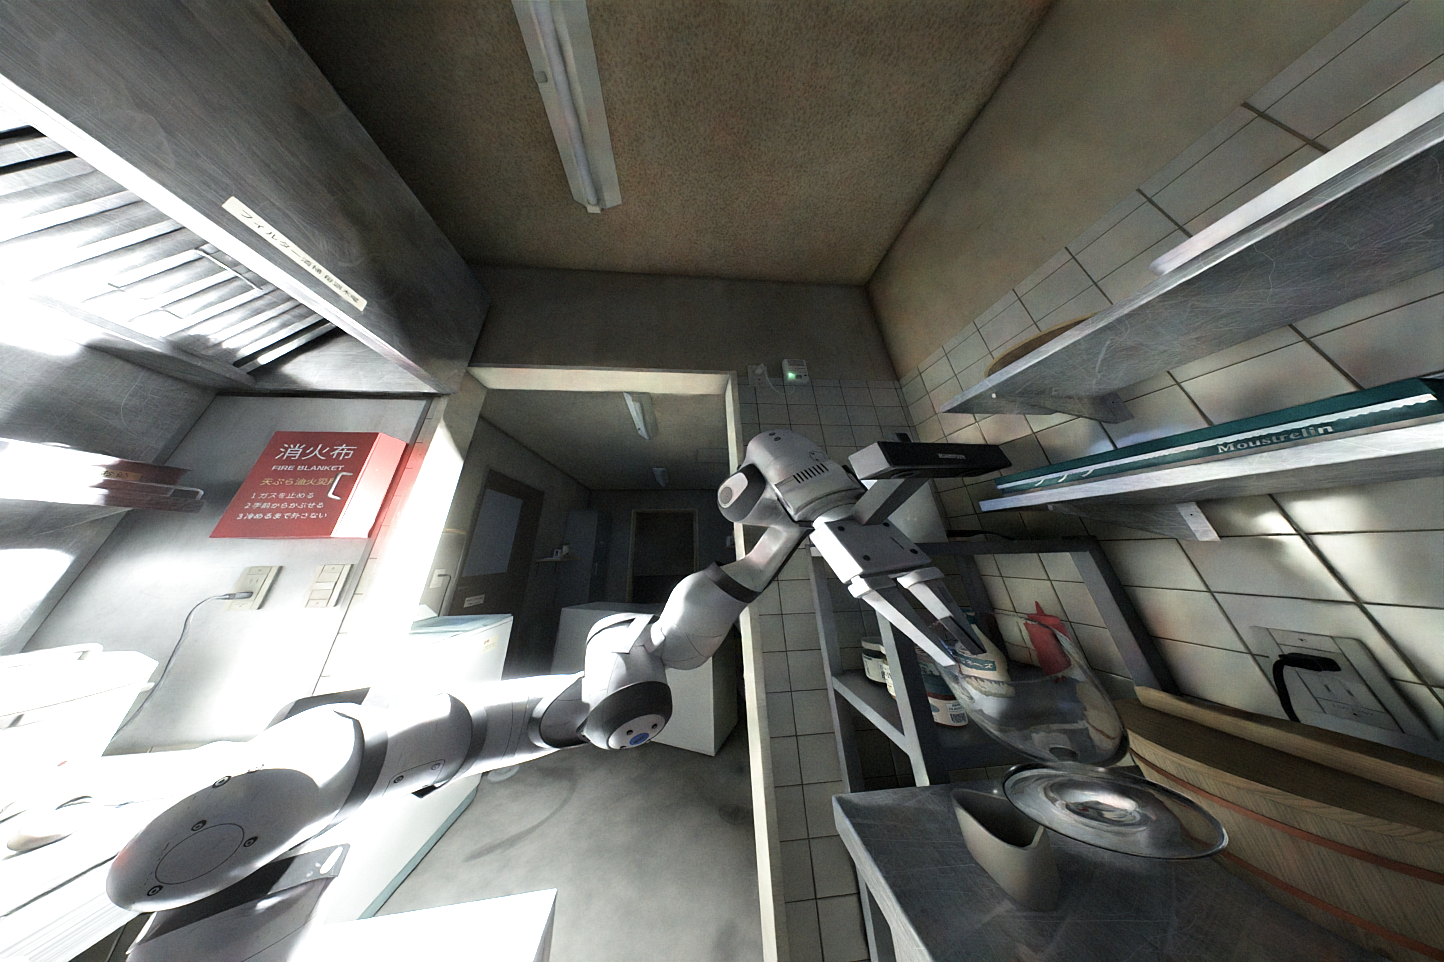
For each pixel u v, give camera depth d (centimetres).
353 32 64.4
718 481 388.5
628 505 415.2
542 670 248.1
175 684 59.8
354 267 61.5
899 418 102.0
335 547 72.0
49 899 34.7
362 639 65.7
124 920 39.4
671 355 104.9
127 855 20.6
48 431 62.3
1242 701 41.8
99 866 37.7
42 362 61.7
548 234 105.7
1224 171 43.1
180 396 78.6
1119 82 53.4
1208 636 44.5
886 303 115.2
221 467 77.3
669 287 118.9
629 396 168.5
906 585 26.2
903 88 74.1
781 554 46.5
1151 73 49.8
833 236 108.7
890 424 100.7
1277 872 24.6
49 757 40.3
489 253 111.9
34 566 60.9
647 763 138.8
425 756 31.8
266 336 82.5
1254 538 40.9
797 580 77.9
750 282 124.2
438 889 87.9
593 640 47.1
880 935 51.4
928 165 89.1
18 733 39.1
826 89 74.0
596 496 416.6
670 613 43.9
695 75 71.3
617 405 185.1
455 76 70.6
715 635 42.5
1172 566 47.7
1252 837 25.5
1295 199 25.7
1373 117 33.7
